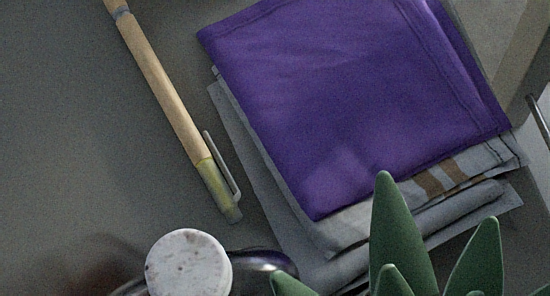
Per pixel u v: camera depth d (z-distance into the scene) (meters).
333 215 0.589
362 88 0.606
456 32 0.622
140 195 0.603
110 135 0.611
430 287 0.471
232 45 0.618
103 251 0.595
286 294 0.433
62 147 0.610
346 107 0.603
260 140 0.600
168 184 0.605
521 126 0.930
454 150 0.597
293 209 0.593
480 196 0.581
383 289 0.408
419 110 0.602
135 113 0.615
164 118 0.614
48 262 0.593
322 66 0.611
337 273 0.576
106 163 0.607
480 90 0.612
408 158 0.593
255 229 0.598
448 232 0.578
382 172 0.458
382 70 0.609
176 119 0.605
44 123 0.613
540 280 0.592
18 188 0.604
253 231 0.598
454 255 0.595
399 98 0.604
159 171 0.606
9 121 0.613
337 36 0.616
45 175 0.606
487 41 1.488
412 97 0.604
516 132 0.929
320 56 0.612
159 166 0.607
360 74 0.608
